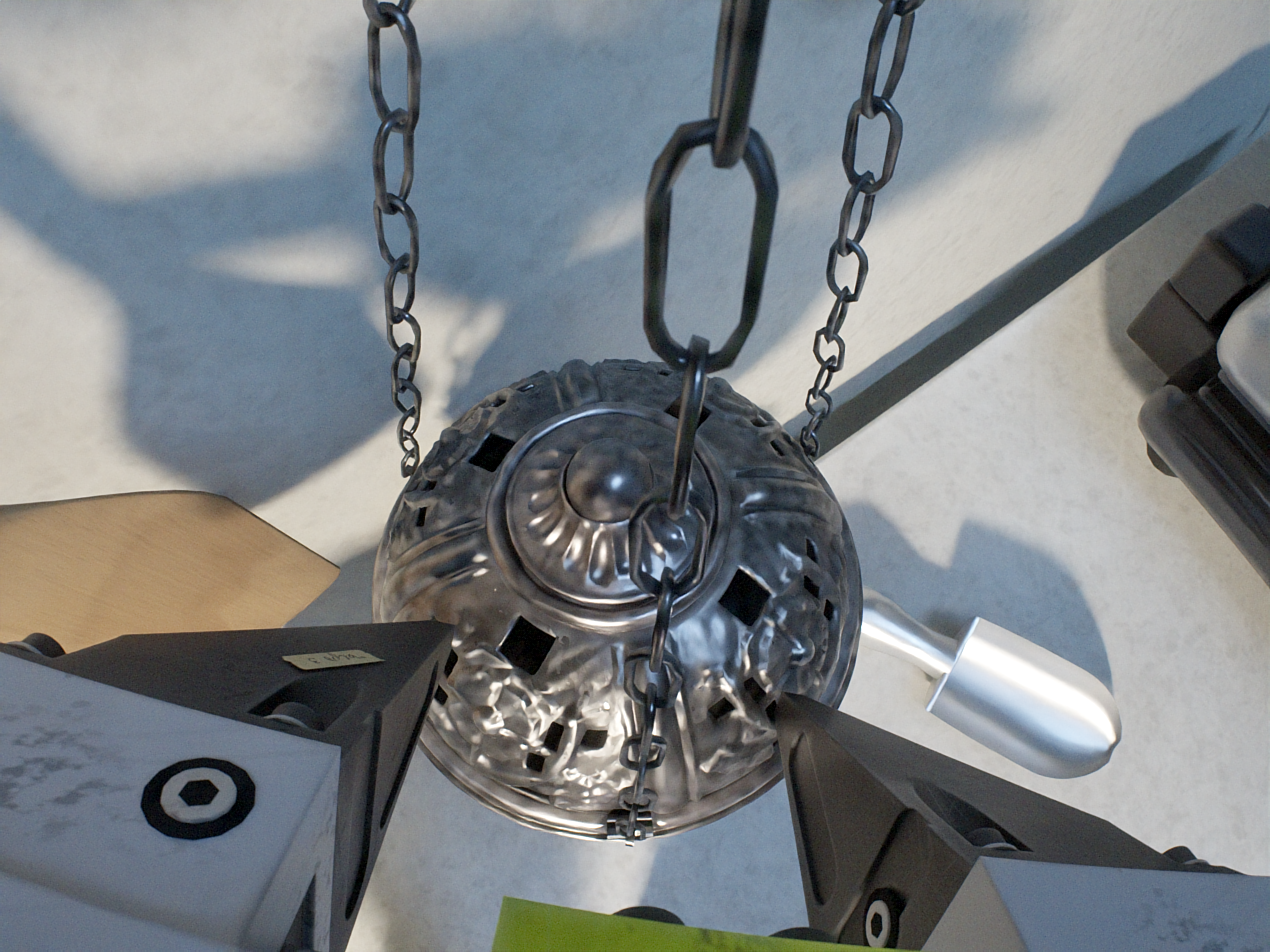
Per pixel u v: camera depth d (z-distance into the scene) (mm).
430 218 143
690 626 124
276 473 175
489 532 127
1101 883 62
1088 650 287
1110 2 221
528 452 133
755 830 277
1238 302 253
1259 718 266
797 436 396
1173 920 59
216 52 94
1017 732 276
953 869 67
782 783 283
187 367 135
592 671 122
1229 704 270
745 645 126
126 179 100
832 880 93
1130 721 274
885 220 257
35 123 86
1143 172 398
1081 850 72
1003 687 283
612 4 126
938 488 321
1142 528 303
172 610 120
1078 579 298
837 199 226
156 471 150
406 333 165
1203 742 266
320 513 199
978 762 276
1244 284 245
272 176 115
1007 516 312
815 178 210
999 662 282
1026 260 393
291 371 152
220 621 131
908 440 331
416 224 79
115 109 91
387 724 79
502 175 145
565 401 144
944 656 275
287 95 106
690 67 149
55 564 95
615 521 117
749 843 276
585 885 276
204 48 93
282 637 91
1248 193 364
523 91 131
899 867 78
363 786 76
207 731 56
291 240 128
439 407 194
